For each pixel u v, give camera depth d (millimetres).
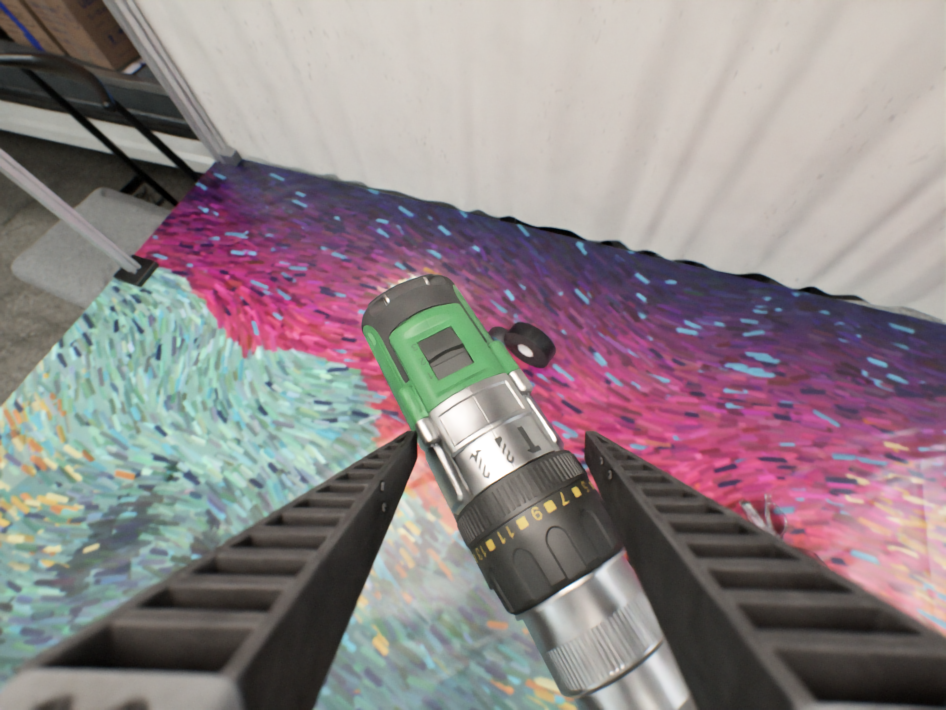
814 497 599
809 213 637
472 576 574
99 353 754
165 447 673
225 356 740
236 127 898
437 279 206
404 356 178
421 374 172
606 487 137
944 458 615
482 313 756
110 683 55
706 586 72
